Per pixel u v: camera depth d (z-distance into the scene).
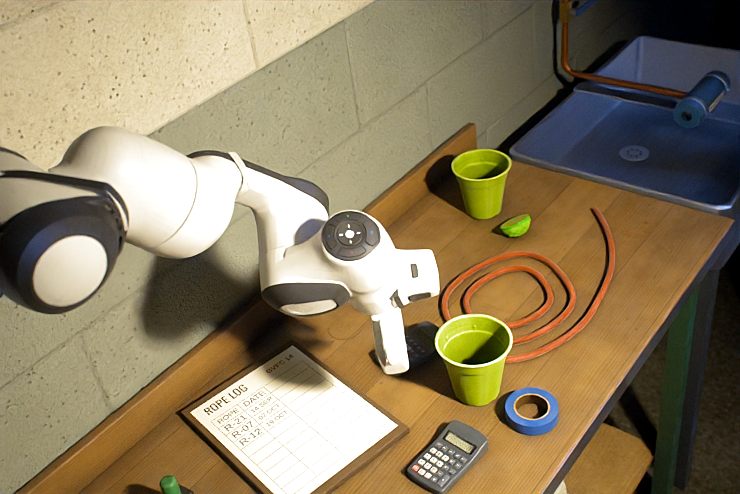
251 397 1.434
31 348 1.211
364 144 1.690
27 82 1.091
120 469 1.358
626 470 2.071
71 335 1.261
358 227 1.068
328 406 1.398
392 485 1.274
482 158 1.796
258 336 1.564
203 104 1.335
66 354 1.263
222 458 1.352
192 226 0.913
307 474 1.293
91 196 0.799
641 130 2.279
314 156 1.579
